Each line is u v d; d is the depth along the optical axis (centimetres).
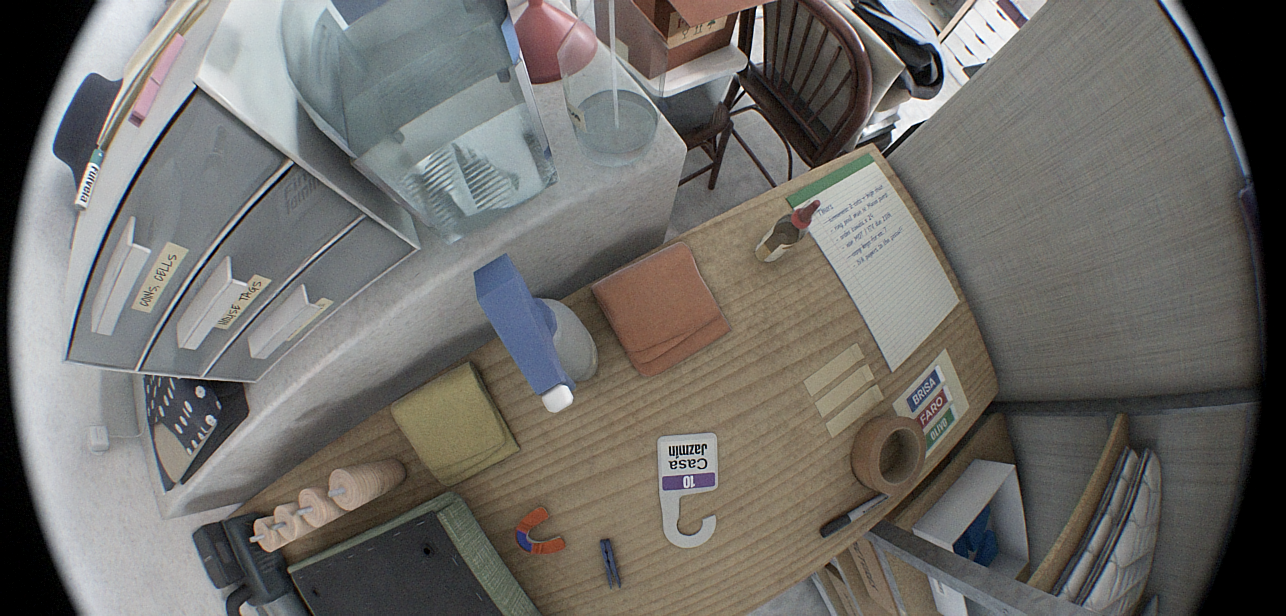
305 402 31.9
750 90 102.2
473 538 37.2
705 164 144.5
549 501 43.5
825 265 49.1
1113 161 15.9
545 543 41.5
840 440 45.5
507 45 15.4
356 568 32.8
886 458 45.2
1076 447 32.5
